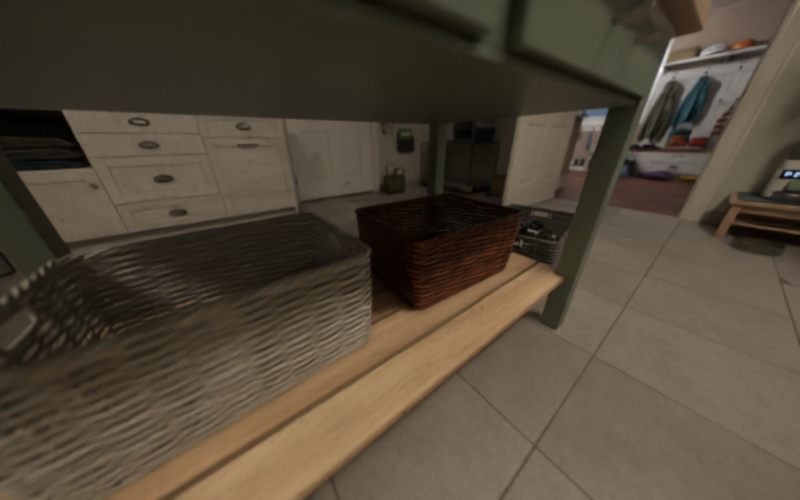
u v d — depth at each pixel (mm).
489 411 592
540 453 511
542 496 449
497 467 490
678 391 631
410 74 265
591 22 283
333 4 136
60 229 1401
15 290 332
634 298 1001
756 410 584
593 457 504
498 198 2775
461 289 704
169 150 1560
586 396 623
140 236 1670
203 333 304
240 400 409
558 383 657
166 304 549
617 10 313
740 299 983
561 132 2296
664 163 3955
